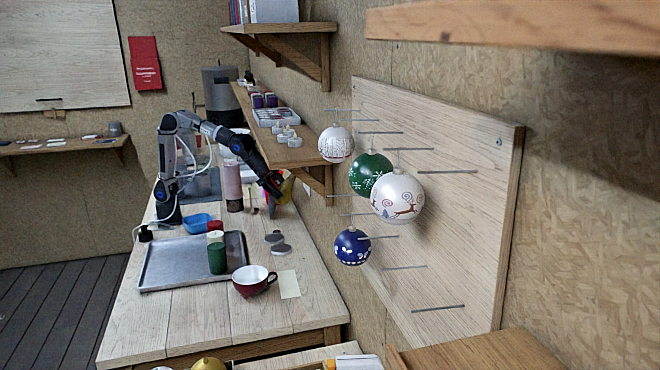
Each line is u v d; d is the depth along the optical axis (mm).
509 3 160
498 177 435
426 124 572
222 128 1486
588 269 356
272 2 1070
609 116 321
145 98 3036
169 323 1101
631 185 310
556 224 385
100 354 1001
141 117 3068
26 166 2976
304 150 1101
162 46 2959
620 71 308
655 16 108
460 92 511
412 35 238
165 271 1332
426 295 631
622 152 314
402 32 249
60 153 3006
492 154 441
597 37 125
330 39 1025
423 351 414
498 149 430
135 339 1047
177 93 3080
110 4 2780
